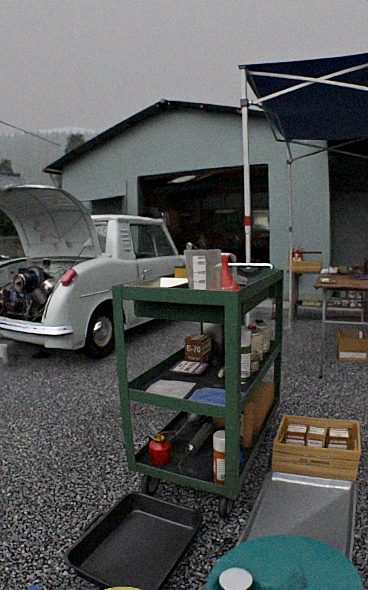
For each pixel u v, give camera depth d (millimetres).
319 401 2011
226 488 1016
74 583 740
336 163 6780
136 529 1012
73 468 1365
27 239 3248
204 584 785
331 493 1165
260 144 5593
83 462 1411
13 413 1823
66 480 1268
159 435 1221
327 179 5235
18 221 3153
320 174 5271
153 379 1306
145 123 6396
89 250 2984
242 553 576
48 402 2005
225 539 981
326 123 2855
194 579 806
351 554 809
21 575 723
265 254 11698
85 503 1141
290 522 1032
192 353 1490
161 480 1321
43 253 3241
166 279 1317
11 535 898
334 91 2157
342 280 2411
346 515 1027
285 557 554
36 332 2345
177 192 12723
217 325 1577
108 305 2957
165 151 6286
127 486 1264
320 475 1280
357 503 1088
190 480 1072
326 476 1271
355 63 1785
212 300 977
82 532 902
